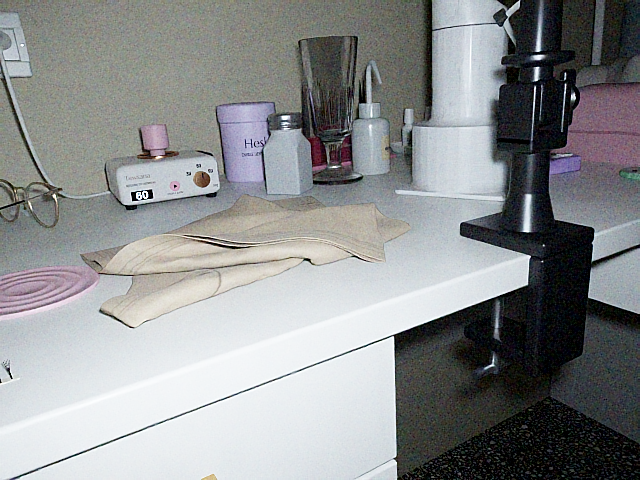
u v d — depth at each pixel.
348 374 0.326
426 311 0.333
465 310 1.190
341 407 0.329
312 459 0.326
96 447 0.250
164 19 0.724
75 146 0.701
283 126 0.609
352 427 0.338
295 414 0.311
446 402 1.242
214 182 0.636
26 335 0.299
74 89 0.686
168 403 0.252
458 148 0.544
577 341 0.410
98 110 0.706
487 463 1.238
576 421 1.366
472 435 1.326
